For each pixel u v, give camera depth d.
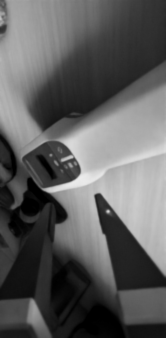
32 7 0.205
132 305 0.079
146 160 0.195
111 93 0.188
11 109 0.336
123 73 0.170
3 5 0.226
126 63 0.165
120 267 0.098
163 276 0.088
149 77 0.106
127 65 0.165
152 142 0.116
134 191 0.225
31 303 0.093
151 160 0.191
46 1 0.190
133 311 0.077
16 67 0.272
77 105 0.226
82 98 0.216
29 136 0.336
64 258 0.498
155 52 0.146
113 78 0.179
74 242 0.409
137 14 0.143
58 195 0.362
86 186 0.287
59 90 0.235
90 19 0.168
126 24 0.151
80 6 0.169
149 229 0.237
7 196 0.520
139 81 0.113
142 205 0.227
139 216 0.239
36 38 0.222
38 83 0.256
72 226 0.381
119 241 0.113
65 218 0.370
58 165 0.205
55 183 0.228
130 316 0.076
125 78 0.171
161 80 0.099
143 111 0.112
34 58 0.239
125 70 0.168
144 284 0.088
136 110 0.114
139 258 0.099
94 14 0.164
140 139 0.121
